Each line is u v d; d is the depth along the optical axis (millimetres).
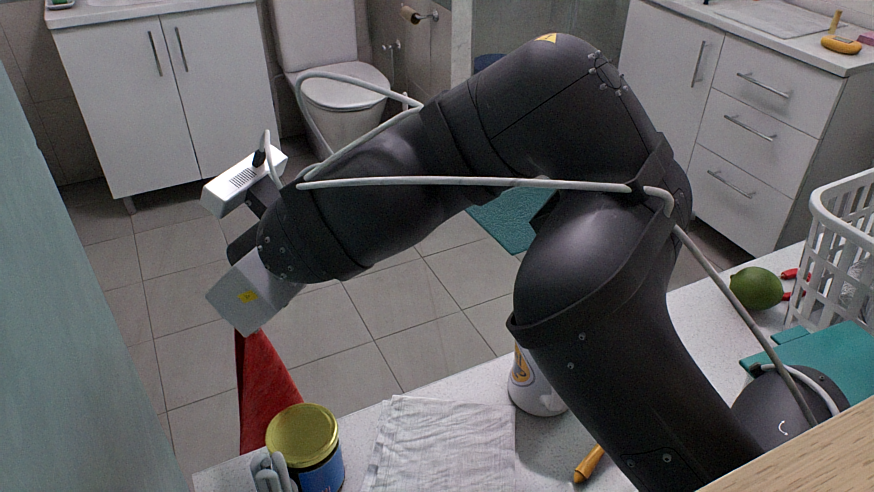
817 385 413
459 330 2145
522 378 749
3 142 324
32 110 2653
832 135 1935
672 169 387
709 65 2211
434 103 405
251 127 2658
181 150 2580
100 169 2914
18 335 255
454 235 2573
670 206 346
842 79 1801
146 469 450
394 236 422
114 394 416
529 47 371
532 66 362
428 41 2549
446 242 2536
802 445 271
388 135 434
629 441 332
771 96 2023
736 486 255
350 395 1926
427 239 2552
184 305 2245
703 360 840
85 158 2857
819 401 413
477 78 399
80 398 324
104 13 2173
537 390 743
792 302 832
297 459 619
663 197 344
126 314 2209
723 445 317
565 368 328
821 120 1893
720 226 2368
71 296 376
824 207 787
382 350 2073
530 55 366
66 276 379
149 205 2752
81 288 413
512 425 747
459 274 2378
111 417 385
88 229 2611
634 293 312
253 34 2450
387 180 373
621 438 334
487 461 715
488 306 2239
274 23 2774
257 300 560
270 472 574
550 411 714
